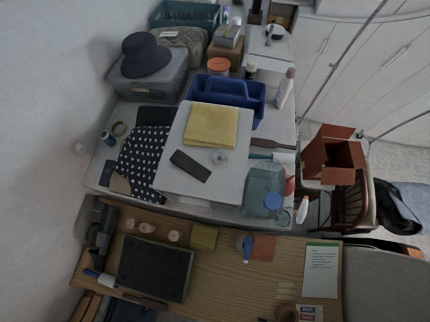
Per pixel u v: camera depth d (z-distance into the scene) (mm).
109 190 741
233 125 565
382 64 1218
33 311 643
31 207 542
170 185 500
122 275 681
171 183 502
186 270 708
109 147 820
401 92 1406
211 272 782
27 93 491
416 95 1419
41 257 605
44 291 650
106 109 847
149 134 723
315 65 1381
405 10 991
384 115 1683
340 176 883
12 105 470
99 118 808
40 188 556
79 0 599
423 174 1909
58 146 595
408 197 921
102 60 719
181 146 544
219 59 879
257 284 762
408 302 530
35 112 510
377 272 614
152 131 722
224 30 842
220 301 729
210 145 536
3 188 481
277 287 754
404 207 890
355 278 706
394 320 560
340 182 884
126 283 670
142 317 1132
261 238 810
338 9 986
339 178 883
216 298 735
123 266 697
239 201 488
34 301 633
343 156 1000
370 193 869
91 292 828
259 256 804
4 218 498
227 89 921
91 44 647
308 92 1716
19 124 484
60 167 618
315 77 1507
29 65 492
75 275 739
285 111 912
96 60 686
